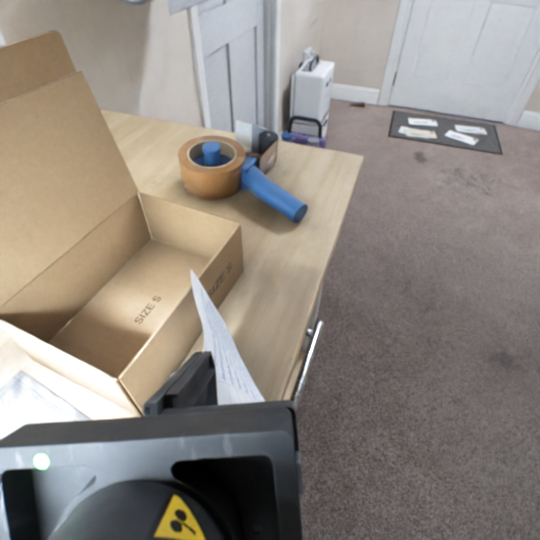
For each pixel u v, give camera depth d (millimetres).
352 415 1179
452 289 1564
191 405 151
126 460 104
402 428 1149
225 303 405
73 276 370
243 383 240
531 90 2521
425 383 1258
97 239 385
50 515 119
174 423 114
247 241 478
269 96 2061
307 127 2273
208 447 104
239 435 103
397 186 2125
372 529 960
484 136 2581
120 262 432
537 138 2580
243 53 1696
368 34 2661
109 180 384
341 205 535
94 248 385
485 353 1341
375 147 2459
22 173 303
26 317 331
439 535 949
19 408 316
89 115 351
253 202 540
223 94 1612
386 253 1722
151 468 104
